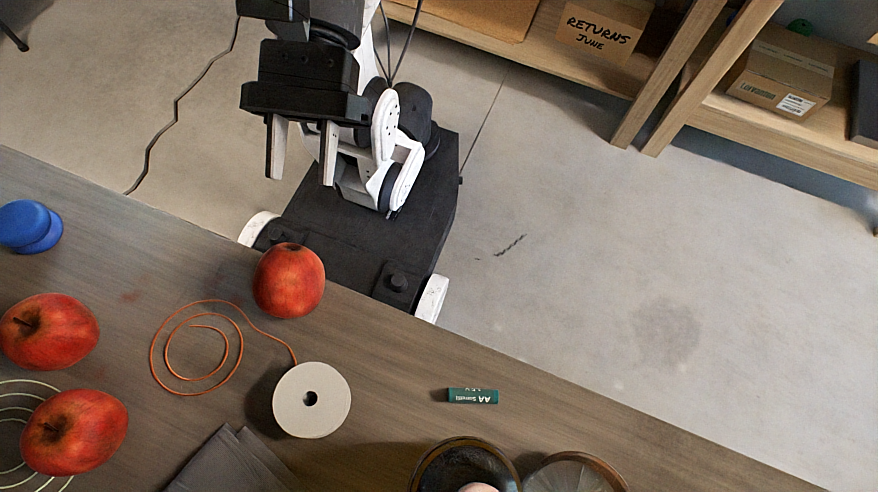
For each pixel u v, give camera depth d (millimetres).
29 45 1763
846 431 1344
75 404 385
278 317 489
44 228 486
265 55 423
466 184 1612
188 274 503
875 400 1383
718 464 452
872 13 1538
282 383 438
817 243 1585
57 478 422
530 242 1535
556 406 467
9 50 1750
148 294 493
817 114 1469
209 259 511
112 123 1643
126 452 433
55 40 1779
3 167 544
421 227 1350
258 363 470
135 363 465
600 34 1531
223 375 464
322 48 418
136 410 448
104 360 464
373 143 923
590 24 1518
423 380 471
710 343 1428
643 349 1411
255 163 1606
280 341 478
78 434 376
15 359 404
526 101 1769
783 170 1698
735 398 1366
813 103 1385
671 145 1719
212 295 495
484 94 1772
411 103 1295
